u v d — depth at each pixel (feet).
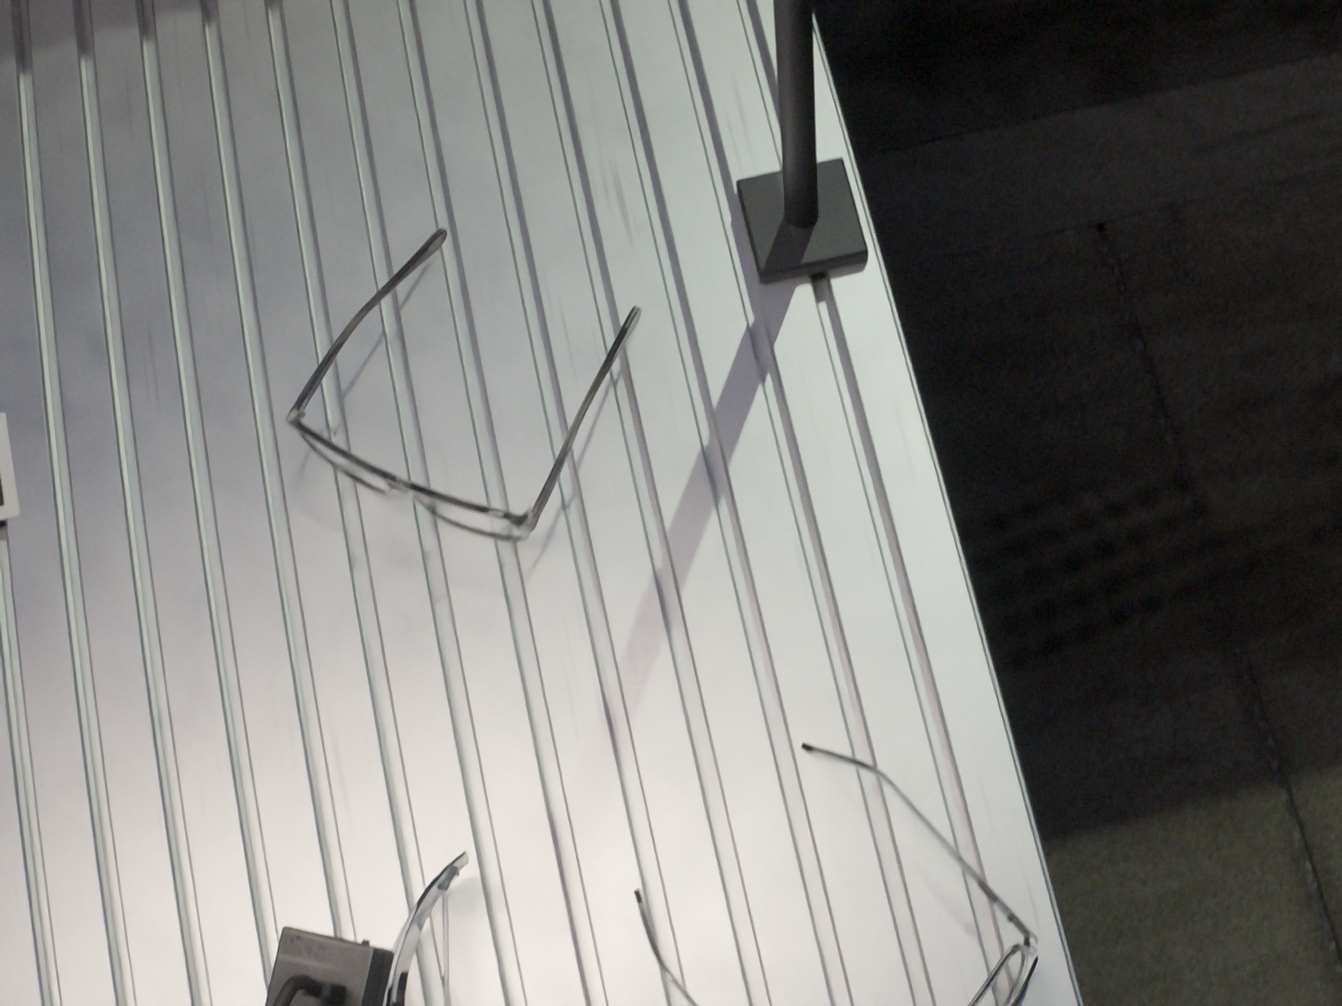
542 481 3.588
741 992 3.297
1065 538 6.618
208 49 3.909
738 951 3.321
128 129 3.843
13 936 3.348
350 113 3.851
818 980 3.301
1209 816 6.316
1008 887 3.342
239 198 3.832
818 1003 3.289
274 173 3.802
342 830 3.396
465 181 3.784
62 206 3.793
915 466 3.581
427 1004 3.305
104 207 3.835
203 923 3.350
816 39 3.866
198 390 3.664
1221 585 6.553
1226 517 6.628
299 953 2.712
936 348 6.842
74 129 3.848
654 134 3.806
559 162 3.792
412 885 3.404
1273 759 6.388
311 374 3.665
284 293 3.719
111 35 3.915
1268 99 7.127
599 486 3.583
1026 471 6.695
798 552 3.535
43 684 3.489
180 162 3.816
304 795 3.417
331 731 3.452
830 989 3.335
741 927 3.371
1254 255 6.930
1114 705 6.437
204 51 3.895
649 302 3.694
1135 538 6.611
